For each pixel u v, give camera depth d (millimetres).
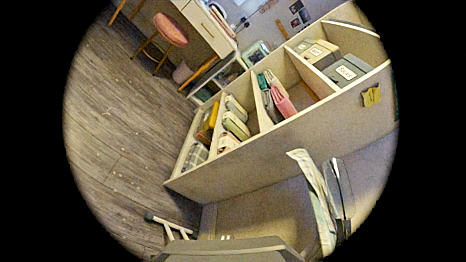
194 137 1247
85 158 629
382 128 553
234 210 888
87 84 799
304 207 646
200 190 919
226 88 1387
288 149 649
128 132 897
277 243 98
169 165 1024
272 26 1451
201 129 1344
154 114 1141
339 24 788
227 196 951
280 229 646
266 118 780
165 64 1587
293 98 1232
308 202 649
